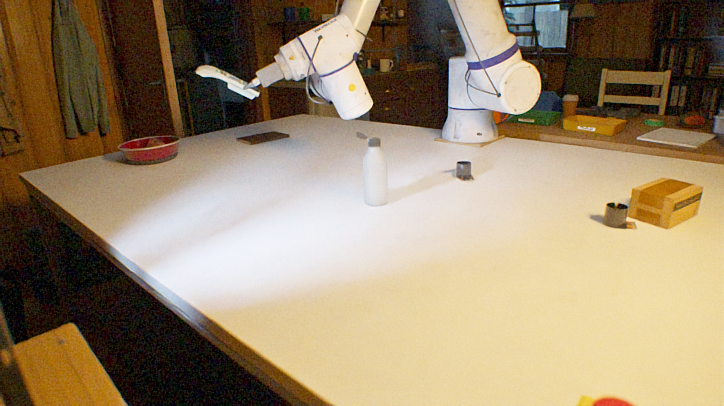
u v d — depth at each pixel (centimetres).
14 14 205.4
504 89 127.4
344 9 124.6
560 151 138.5
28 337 184.9
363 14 124.0
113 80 244.0
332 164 135.2
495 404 44.4
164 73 182.8
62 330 50.5
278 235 86.9
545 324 56.4
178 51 583.2
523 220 88.5
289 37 324.2
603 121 191.6
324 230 88.3
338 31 108.6
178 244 84.8
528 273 68.8
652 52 373.2
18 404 27.1
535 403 44.2
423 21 430.8
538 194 102.3
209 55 512.2
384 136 170.6
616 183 107.2
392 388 47.3
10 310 170.6
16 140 209.0
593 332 54.2
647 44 400.1
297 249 80.7
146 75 205.6
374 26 384.1
